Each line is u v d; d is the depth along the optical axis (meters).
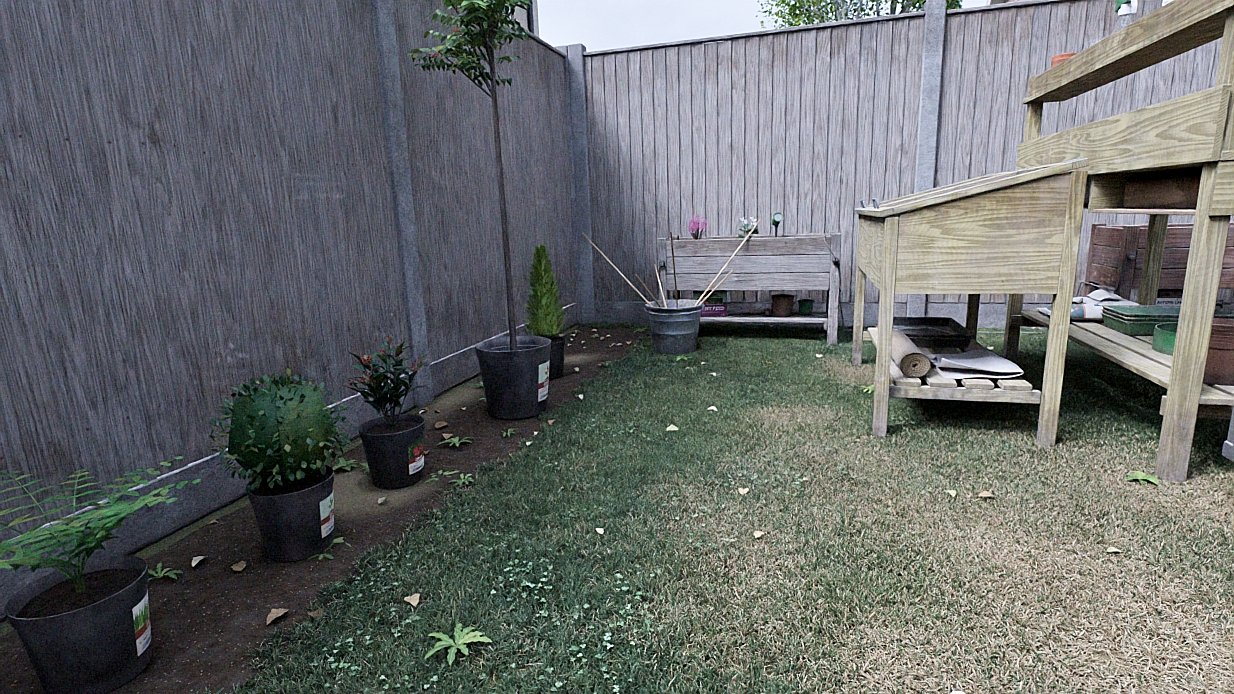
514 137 3.452
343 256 2.196
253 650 1.147
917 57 3.563
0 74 1.251
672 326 3.314
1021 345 3.226
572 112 4.181
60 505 1.371
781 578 1.316
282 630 1.187
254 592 1.338
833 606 1.191
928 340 2.482
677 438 2.109
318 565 1.440
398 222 2.465
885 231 1.932
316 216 2.063
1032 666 1.041
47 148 1.333
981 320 3.763
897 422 2.155
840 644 1.111
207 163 1.686
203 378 1.695
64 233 1.362
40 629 0.989
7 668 1.135
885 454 1.913
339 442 1.467
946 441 1.991
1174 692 0.965
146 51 1.526
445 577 1.353
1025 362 2.893
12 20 1.264
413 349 2.573
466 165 2.968
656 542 1.459
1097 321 2.627
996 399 1.979
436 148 2.724
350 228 2.220
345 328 2.210
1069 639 1.100
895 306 3.886
